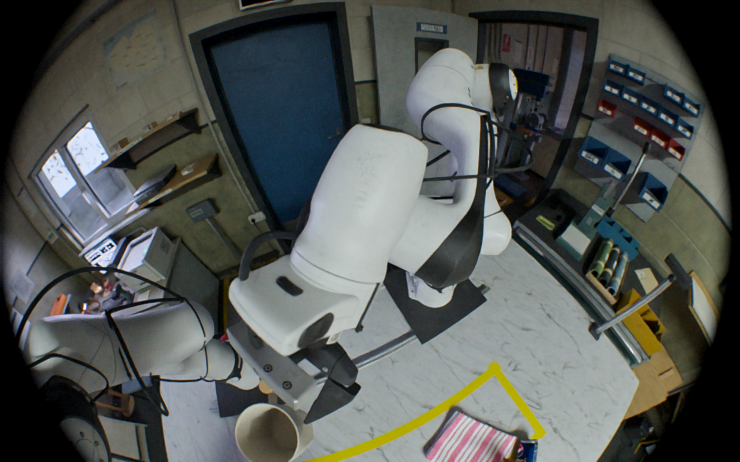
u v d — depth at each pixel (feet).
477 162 0.709
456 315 1.929
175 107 2.720
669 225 1.055
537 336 1.608
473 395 1.361
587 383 1.000
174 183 2.941
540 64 5.666
